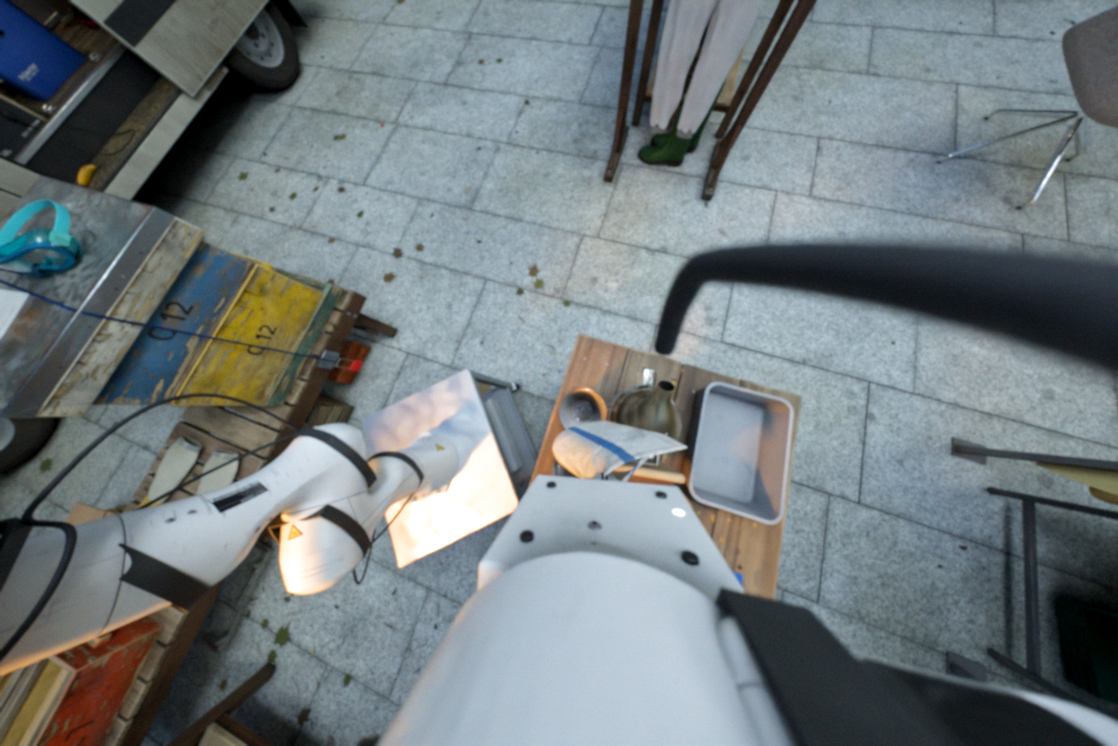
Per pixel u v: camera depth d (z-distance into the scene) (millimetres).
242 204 1946
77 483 1549
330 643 1238
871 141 1585
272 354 999
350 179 1905
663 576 56
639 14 1086
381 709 1161
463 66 2071
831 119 1646
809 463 1226
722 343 1390
